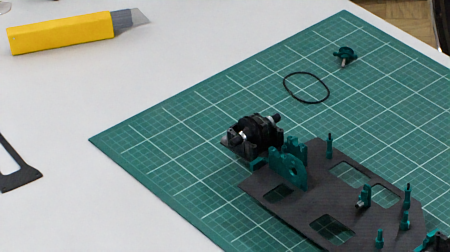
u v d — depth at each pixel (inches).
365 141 47.93
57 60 52.84
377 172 46.36
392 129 48.57
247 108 49.75
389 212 42.51
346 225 41.95
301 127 48.69
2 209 44.83
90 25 53.30
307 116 49.29
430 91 50.70
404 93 50.58
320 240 41.33
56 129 48.80
